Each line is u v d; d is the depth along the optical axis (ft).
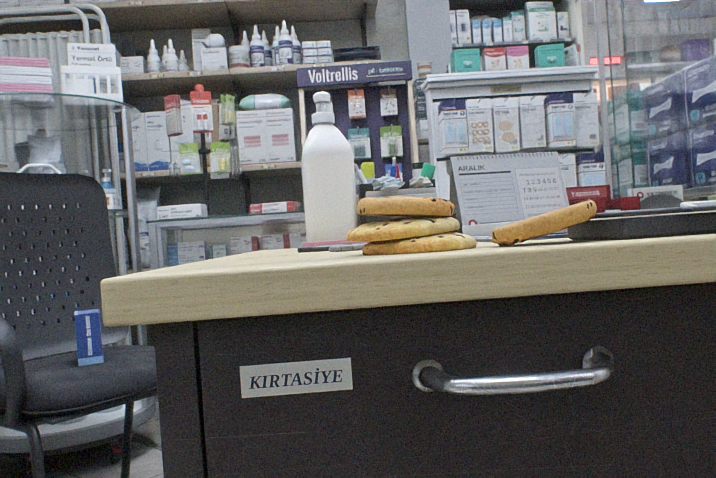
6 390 4.484
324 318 1.312
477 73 7.875
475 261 1.223
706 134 9.114
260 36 10.516
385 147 8.218
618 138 11.523
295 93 10.546
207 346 1.302
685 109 9.566
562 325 1.334
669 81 10.000
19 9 8.833
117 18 9.760
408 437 1.321
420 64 9.321
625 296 1.340
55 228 6.303
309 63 9.509
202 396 1.303
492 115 7.836
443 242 1.411
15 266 5.988
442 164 8.004
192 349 1.297
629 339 1.341
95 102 7.484
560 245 1.288
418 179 3.337
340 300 1.211
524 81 7.961
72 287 6.371
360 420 1.316
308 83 8.045
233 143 10.506
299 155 10.555
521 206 3.453
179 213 7.541
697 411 1.348
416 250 1.406
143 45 10.432
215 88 10.165
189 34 10.464
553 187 3.513
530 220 1.363
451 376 1.221
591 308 1.337
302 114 8.018
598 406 1.338
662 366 1.344
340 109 8.341
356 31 10.586
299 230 8.919
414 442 1.322
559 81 8.065
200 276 1.200
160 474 7.072
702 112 9.144
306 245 2.833
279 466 1.309
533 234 1.366
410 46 10.495
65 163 8.898
